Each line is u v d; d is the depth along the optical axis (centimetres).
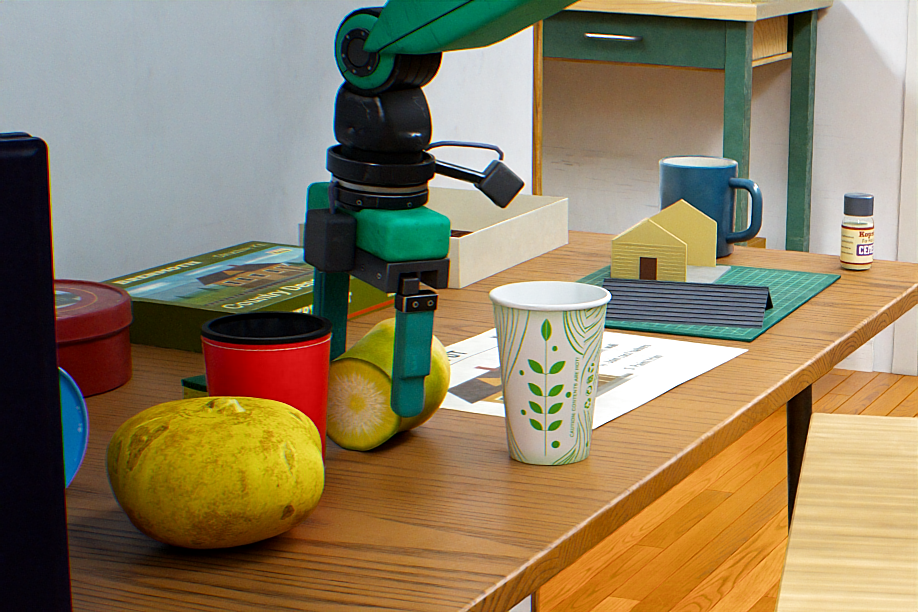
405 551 120.7
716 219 209.4
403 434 144.2
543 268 202.3
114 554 117.5
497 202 140.0
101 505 125.9
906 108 472.7
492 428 146.7
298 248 188.0
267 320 134.3
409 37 129.2
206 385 145.1
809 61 469.1
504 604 117.1
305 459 117.5
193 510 113.8
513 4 125.5
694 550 359.2
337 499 129.4
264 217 201.8
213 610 109.9
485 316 180.9
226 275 175.3
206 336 128.2
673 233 203.5
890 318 194.3
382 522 125.5
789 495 198.6
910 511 121.8
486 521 126.7
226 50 192.1
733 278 200.2
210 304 164.3
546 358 136.0
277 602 111.6
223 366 127.9
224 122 193.2
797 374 167.4
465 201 216.9
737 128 430.1
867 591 108.2
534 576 120.8
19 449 96.5
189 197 189.0
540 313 134.9
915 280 204.9
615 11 427.4
